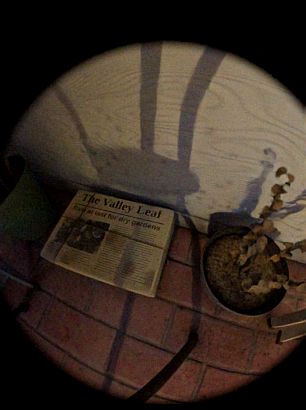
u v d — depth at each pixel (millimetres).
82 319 368
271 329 328
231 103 180
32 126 325
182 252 450
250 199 307
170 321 370
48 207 468
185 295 396
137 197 446
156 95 202
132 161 331
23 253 452
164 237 348
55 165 446
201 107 197
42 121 303
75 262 324
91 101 236
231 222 395
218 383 297
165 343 345
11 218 347
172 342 346
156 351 336
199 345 341
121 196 462
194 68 160
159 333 356
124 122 255
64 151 374
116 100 224
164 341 349
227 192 314
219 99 181
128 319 371
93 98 231
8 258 442
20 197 345
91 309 381
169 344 344
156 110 221
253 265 280
